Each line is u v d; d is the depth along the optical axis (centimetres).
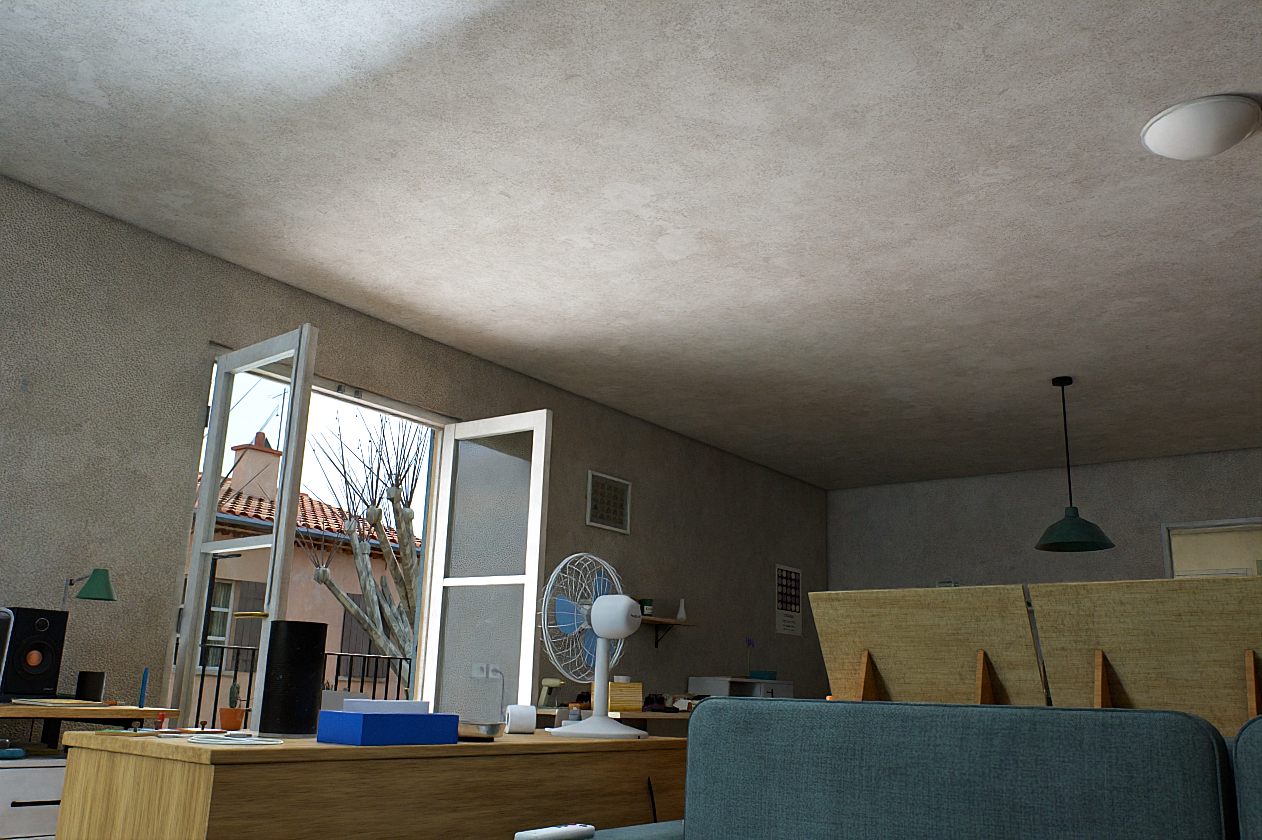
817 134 310.6
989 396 567.8
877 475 775.9
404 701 180.1
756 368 533.9
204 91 298.4
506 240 391.9
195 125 317.1
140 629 372.3
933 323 461.8
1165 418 598.2
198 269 408.8
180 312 400.3
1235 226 358.6
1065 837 138.2
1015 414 601.0
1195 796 131.9
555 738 213.7
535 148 324.4
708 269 412.1
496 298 450.5
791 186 342.8
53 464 354.8
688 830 175.5
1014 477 746.3
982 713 151.5
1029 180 332.9
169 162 340.5
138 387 382.9
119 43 276.6
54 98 304.2
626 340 498.4
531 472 469.6
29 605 342.9
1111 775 137.1
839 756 160.8
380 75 288.0
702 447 693.4
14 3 260.9
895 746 156.3
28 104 307.8
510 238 390.0
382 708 176.1
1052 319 451.7
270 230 389.9
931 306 442.1
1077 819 137.9
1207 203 343.1
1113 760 137.7
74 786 165.4
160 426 388.1
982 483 759.7
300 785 153.7
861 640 212.2
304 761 154.8
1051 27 257.1
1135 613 180.0
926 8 251.9
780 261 402.1
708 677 634.7
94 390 369.5
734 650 694.5
